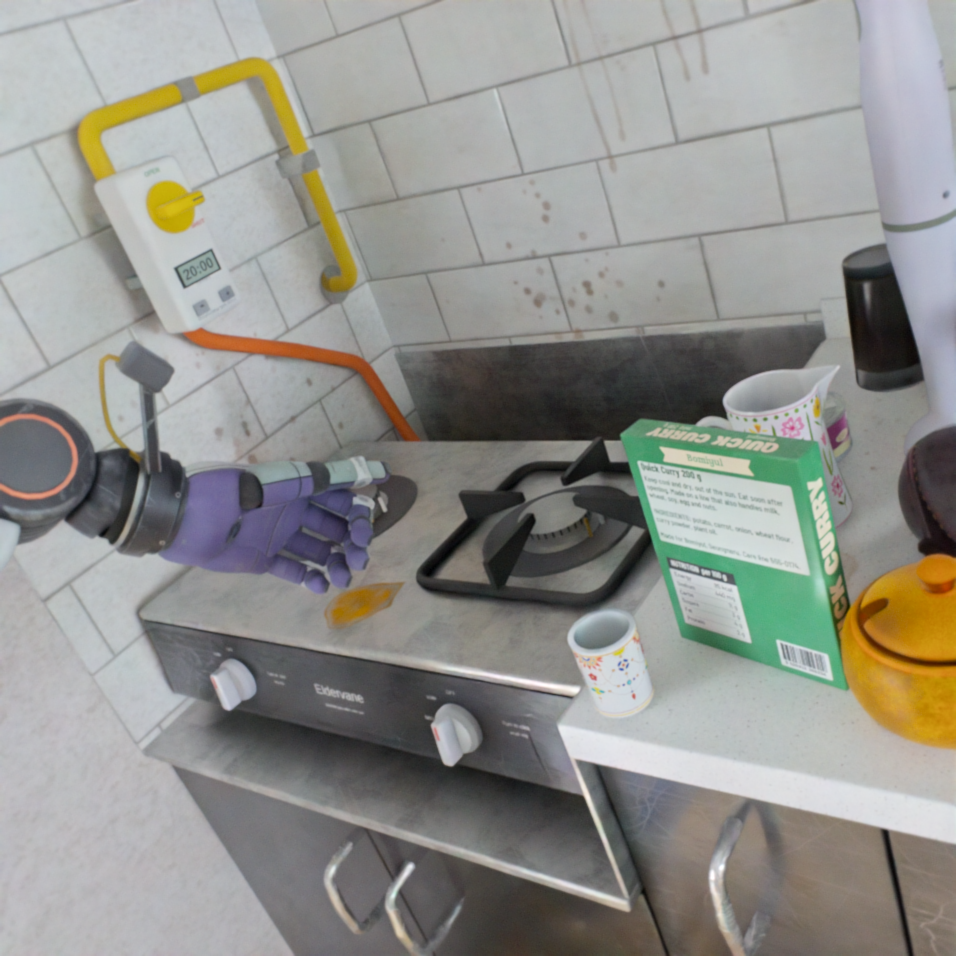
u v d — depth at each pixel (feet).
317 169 4.229
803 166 3.175
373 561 3.291
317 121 4.117
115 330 3.489
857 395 3.019
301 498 2.096
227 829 3.790
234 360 3.901
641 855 2.368
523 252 3.936
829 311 3.378
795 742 1.887
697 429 1.939
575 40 3.342
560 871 2.541
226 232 3.860
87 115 3.248
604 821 2.305
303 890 3.721
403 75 3.774
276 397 4.072
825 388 2.400
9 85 3.177
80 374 3.387
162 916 3.720
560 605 2.733
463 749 2.706
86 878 3.472
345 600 3.119
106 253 3.457
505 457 3.685
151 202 3.154
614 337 3.917
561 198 3.708
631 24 3.213
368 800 2.996
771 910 2.213
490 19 3.461
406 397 4.701
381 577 3.180
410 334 4.517
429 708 2.786
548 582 2.853
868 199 3.126
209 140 3.789
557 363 4.140
